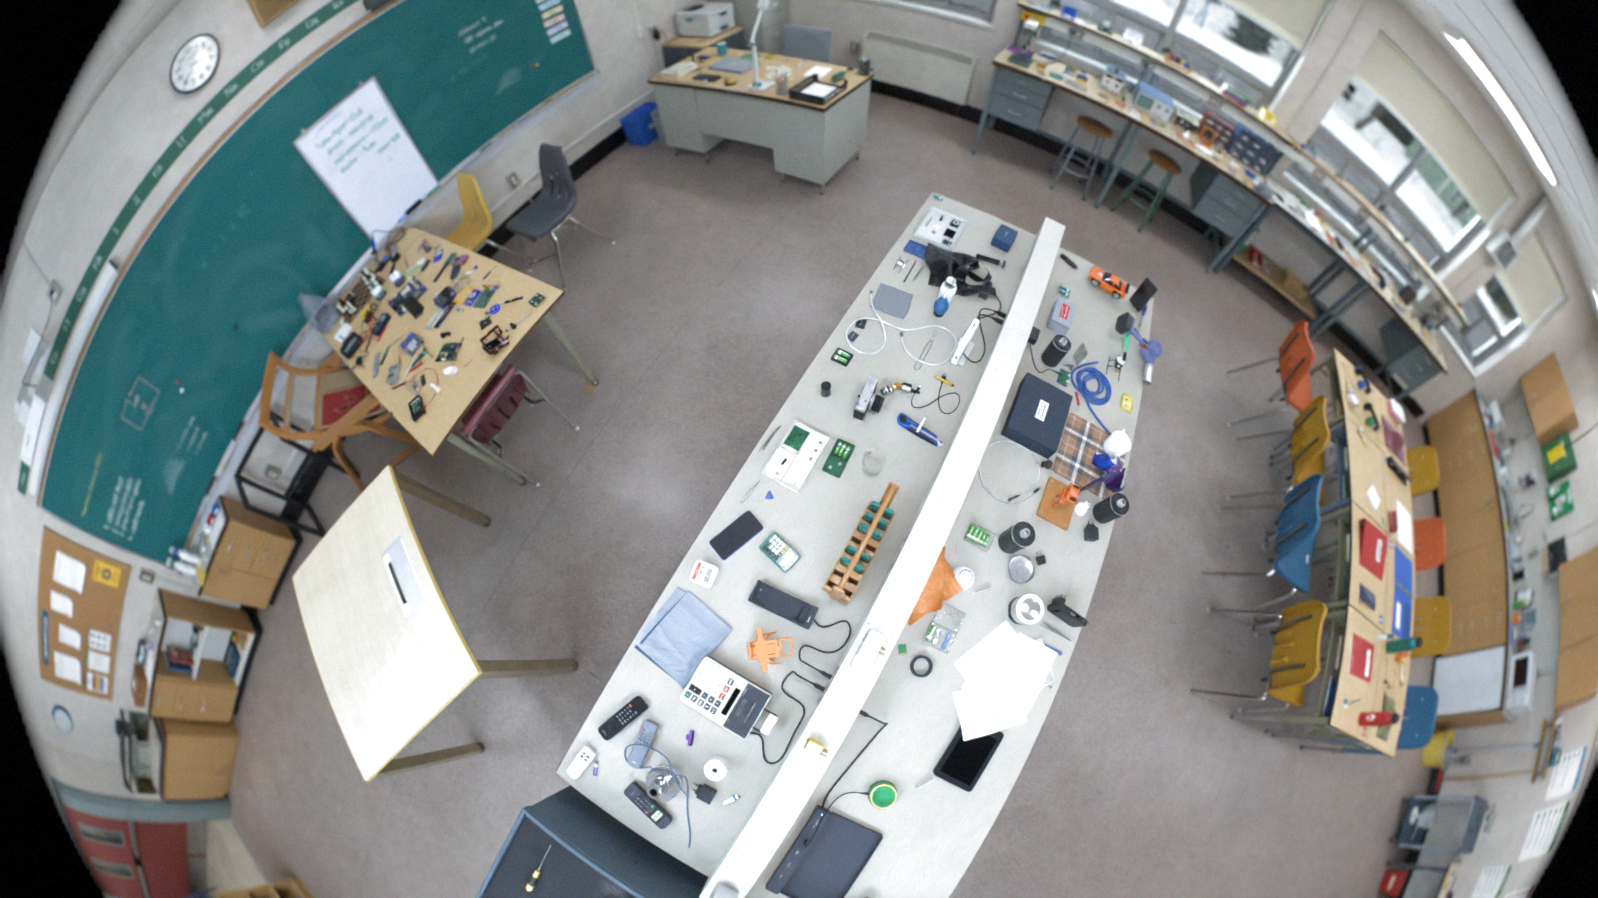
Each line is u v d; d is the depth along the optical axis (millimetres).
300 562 1952
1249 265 2744
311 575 1235
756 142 2832
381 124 1551
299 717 1566
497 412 1778
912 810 1058
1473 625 1242
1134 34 2061
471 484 2195
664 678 1194
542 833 868
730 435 2313
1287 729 1638
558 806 995
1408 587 1248
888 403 1526
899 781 1092
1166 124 2349
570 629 1933
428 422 1530
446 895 1315
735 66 2586
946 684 1196
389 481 1403
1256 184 2156
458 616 1921
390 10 1122
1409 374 2066
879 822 1046
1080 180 3266
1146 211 3203
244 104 718
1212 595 1982
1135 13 2027
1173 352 2590
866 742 1136
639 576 2040
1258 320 2786
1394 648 1091
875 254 2806
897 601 1172
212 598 1395
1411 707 1051
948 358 1584
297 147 1153
